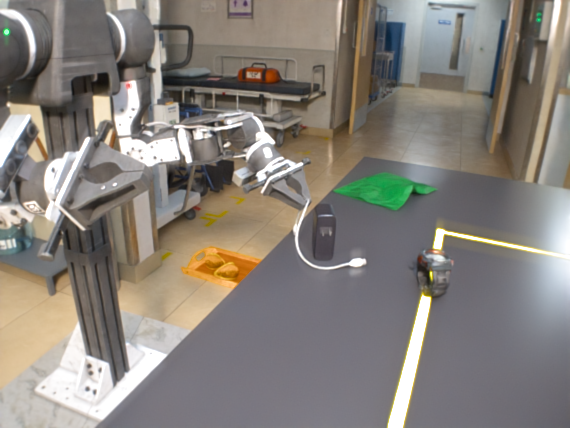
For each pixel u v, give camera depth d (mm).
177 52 5585
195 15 5304
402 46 10107
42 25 572
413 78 10789
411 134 5604
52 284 1999
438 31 10251
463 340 585
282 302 660
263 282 710
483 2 9543
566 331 602
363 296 681
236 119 837
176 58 5623
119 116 825
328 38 4821
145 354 999
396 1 10262
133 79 798
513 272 761
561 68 3201
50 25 582
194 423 446
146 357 990
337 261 782
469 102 8902
